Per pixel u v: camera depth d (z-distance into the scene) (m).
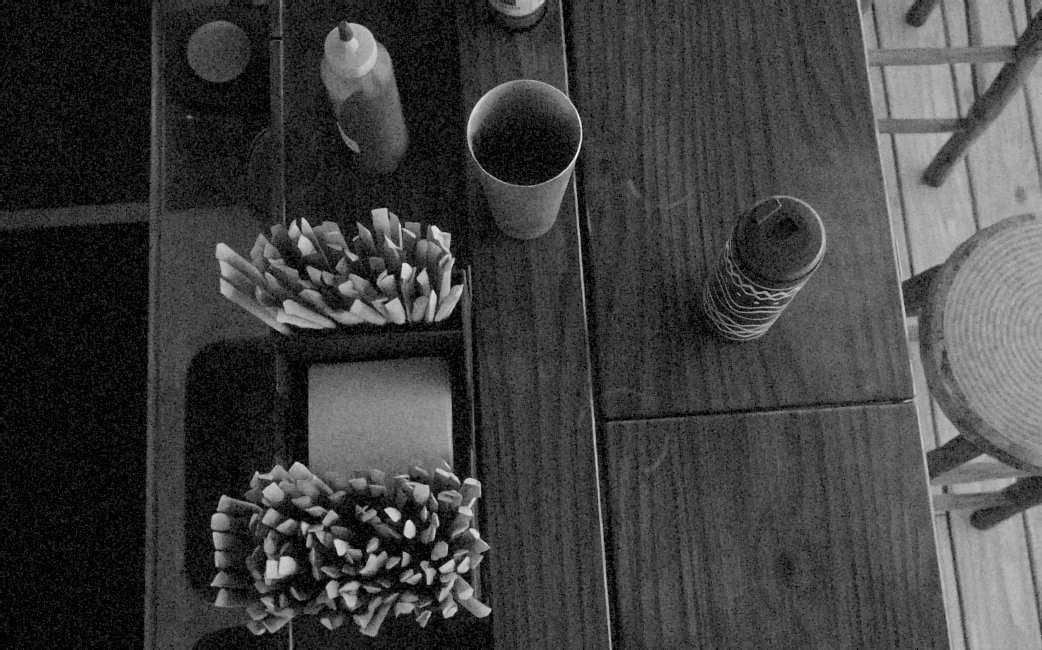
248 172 1.274
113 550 2.197
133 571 2.188
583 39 1.167
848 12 1.171
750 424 1.074
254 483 0.853
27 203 2.364
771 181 1.130
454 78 1.201
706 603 1.037
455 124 1.189
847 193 1.126
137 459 2.236
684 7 1.174
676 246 1.115
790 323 1.097
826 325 1.096
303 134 1.188
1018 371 1.450
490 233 1.120
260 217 1.247
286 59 1.208
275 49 1.202
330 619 0.832
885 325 1.095
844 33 1.166
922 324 1.494
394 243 0.927
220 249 0.889
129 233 2.343
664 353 1.091
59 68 2.433
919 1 2.361
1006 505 2.007
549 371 1.088
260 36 1.533
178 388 1.474
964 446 1.502
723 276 0.964
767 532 1.051
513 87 0.972
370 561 0.826
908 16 2.429
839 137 1.140
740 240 0.896
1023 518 2.203
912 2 2.450
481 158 1.030
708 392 1.082
